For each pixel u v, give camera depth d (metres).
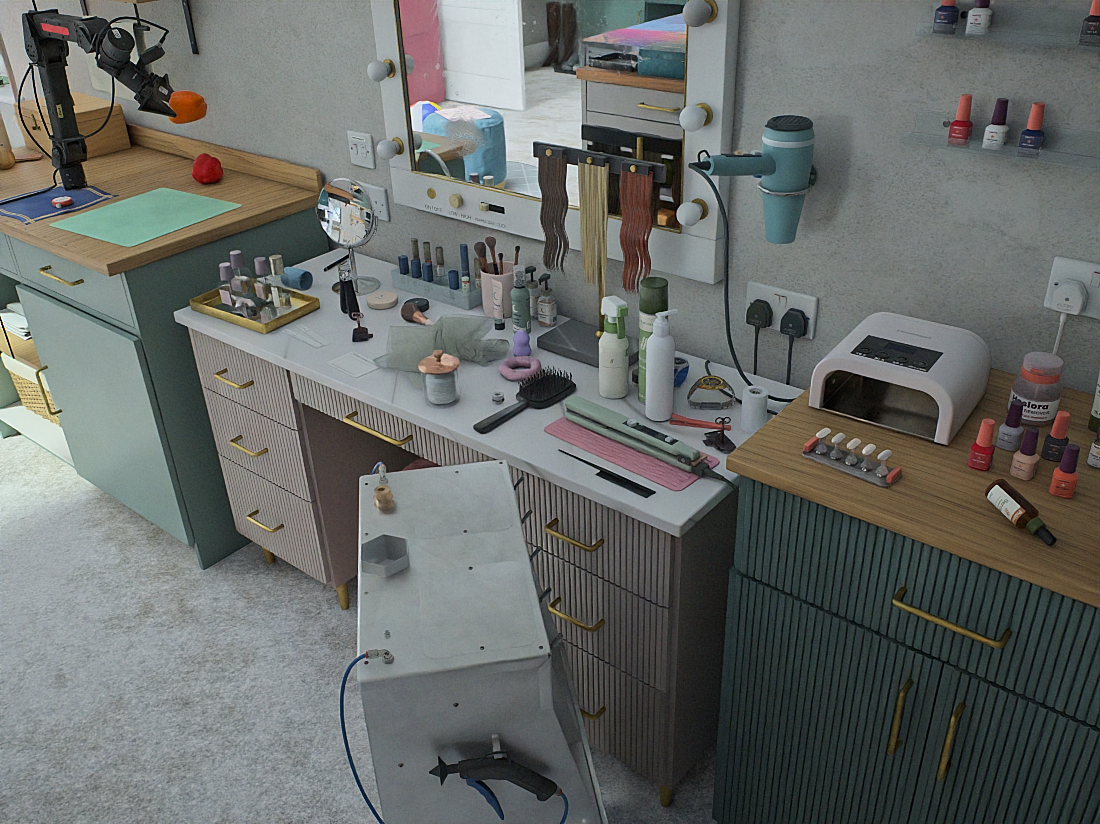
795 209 1.690
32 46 2.481
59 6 3.128
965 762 1.420
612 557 1.698
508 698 1.238
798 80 1.694
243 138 2.792
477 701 1.232
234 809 2.030
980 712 1.368
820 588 1.458
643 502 1.602
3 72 3.948
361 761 2.125
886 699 1.467
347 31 2.346
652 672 1.758
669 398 1.797
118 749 2.175
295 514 2.383
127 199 2.619
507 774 1.265
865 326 1.583
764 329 1.947
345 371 2.032
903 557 1.343
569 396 1.820
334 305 2.327
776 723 1.638
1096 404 1.461
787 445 1.474
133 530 2.875
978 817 1.447
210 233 2.400
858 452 1.451
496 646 1.226
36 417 3.250
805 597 1.485
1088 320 1.555
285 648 2.432
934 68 1.546
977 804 1.440
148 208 2.547
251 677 2.350
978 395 1.539
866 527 1.362
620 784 2.051
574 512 1.713
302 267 2.543
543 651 1.216
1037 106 1.439
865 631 1.439
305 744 2.170
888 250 1.717
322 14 2.377
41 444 3.126
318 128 2.563
